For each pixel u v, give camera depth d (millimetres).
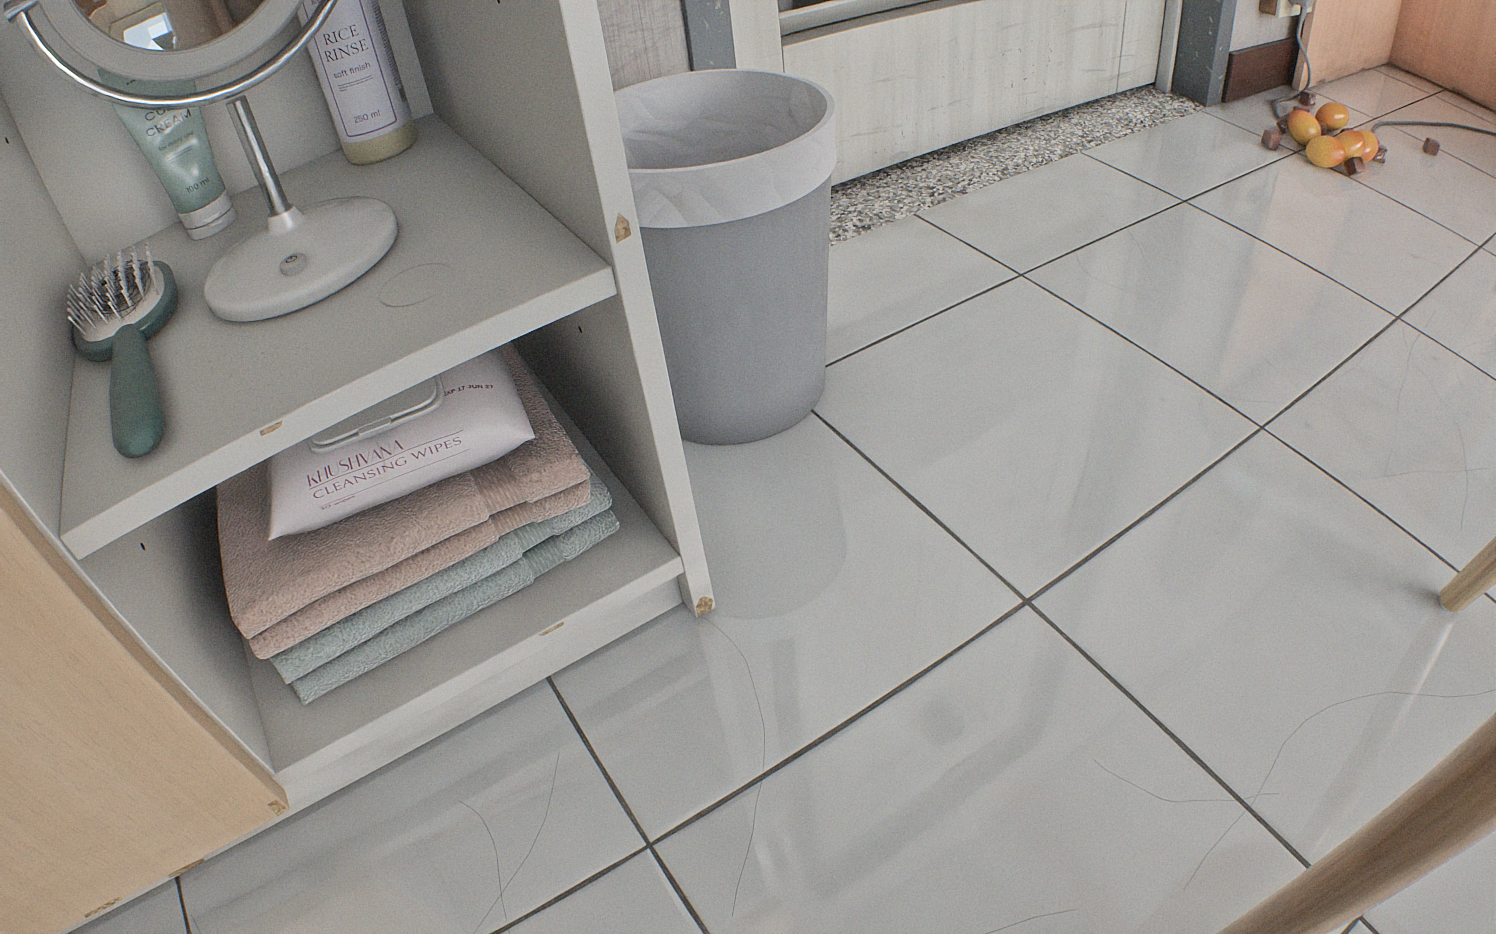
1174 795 479
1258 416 695
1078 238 913
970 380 758
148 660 365
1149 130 1114
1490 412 671
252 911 474
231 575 460
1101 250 893
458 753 548
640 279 415
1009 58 1035
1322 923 278
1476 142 1103
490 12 388
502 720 564
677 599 609
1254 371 736
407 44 565
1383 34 1285
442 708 540
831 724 541
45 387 363
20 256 382
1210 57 1117
